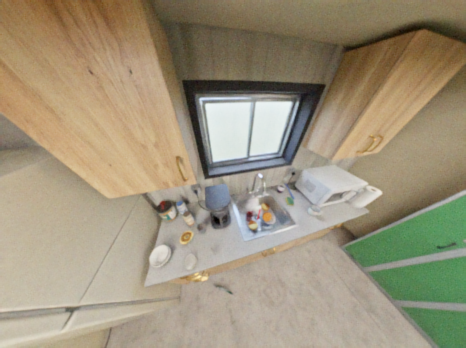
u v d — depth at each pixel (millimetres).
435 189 915
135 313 572
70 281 354
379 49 456
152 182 492
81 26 201
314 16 363
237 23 402
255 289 1173
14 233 267
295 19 379
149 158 417
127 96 288
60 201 367
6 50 194
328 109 709
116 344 887
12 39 189
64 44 209
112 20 207
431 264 786
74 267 371
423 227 801
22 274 267
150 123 344
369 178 1345
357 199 974
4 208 259
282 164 1079
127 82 270
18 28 184
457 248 680
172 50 430
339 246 1493
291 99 829
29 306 267
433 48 406
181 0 298
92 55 228
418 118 938
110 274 488
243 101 735
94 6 192
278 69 564
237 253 730
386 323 942
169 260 699
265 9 336
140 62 254
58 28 195
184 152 439
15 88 225
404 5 303
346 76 585
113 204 573
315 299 1093
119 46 230
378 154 1231
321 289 1151
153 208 1019
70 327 331
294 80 618
